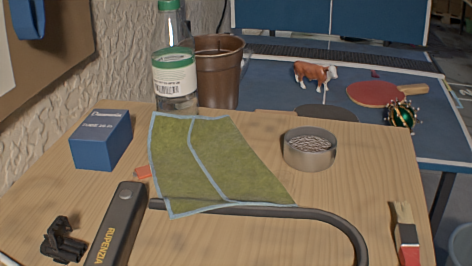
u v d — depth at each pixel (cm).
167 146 57.8
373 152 56.4
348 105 99.9
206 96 93.5
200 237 43.3
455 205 175.2
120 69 81.2
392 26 137.8
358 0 136.2
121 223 40.2
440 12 477.5
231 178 51.5
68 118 65.1
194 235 43.5
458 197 180.0
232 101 96.5
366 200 47.5
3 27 43.7
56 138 62.2
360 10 138.0
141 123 65.4
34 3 43.8
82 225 44.8
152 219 45.8
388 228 43.0
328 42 143.3
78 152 52.9
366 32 141.8
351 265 38.9
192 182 51.4
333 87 109.3
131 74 86.3
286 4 144.1
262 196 48.1
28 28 42.9
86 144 52.0
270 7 146.3
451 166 76.3
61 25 56.3
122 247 37.9
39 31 44.9
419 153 80.5
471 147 81.5
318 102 101.6
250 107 100.0
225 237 43.2
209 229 44.3
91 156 52.9
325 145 55.0
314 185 50.5
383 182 50.3
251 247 41.8
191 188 50.3
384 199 47.4
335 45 140.4
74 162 53.9
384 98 100.2
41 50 52.6
